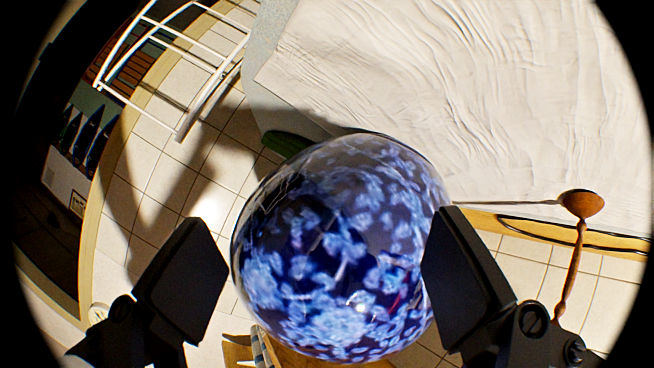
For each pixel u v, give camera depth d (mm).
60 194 760
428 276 64
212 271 66
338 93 197
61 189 768
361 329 119
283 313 127
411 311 126
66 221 769
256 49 172
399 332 125
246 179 645
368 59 128
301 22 117
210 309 59
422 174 171
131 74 1078
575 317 125
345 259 127
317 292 123
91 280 331
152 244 494
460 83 110
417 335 140
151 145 477
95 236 363
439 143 191
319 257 129
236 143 618
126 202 441
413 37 96
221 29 524
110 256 398
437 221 58
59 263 443
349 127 259
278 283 131
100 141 1021
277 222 148
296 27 123
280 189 166
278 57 173
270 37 148
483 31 64
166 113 489
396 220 138
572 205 102
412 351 405
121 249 427
